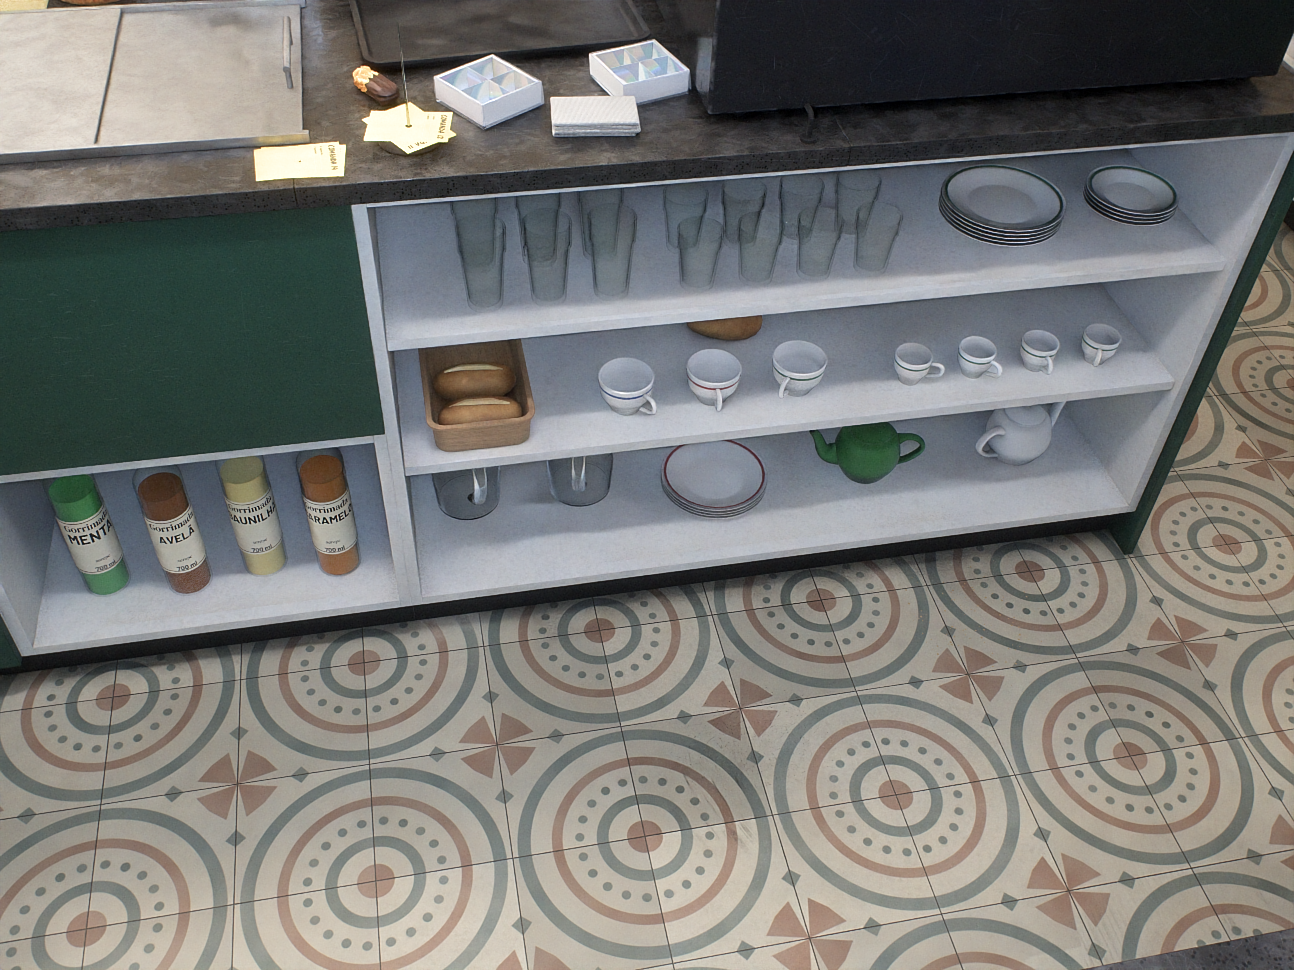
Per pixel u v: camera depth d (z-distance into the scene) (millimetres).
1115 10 1609
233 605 2053
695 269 1868
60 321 1560
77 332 1576
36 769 1961
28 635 1965
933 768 2022
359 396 1736
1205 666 2188
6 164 1487
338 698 2074
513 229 1924
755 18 1518
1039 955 1808
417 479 2272
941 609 2256
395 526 1953
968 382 2081
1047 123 1648
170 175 1483
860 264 1892
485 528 2194
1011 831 1947
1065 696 2132
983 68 1629
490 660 2140
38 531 2074
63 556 2113
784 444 2373
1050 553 2363
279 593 2074
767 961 1787
